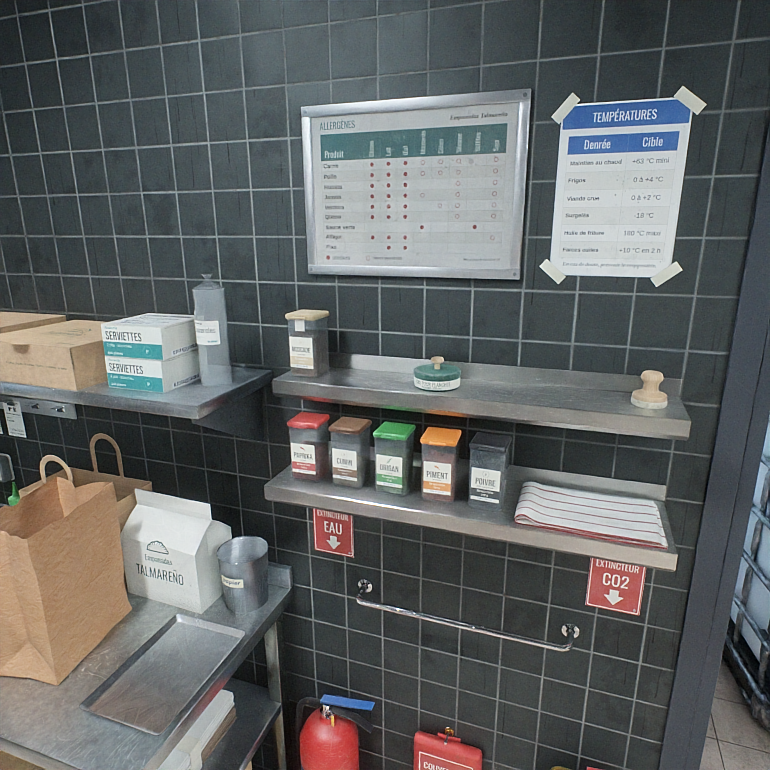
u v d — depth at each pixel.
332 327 1.267
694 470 1.088
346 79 1.111
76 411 1.614
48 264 1.500
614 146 0.985
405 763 1.553
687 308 1.017
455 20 1.017
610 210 1.014
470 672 1.395
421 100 1.063
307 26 1.109
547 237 1.065
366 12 1.065
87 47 1.285
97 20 1.258
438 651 1.412
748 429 1.032
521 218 1.060
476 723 1.432
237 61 1.175
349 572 1.438
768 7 0.868
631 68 0.948
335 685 1.563
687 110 0.935
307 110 1.142
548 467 1.185
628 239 1.017
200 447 1.494
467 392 1.094
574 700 1.316
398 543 1.364
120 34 1.248
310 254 1.225
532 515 1.044
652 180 0.979
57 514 1.362
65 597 1.191
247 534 1.521
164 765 1.291
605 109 0.974
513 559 1.272
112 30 1.252
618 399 1.045
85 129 1.346
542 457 1.184
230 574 1.367
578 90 0.982
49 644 1.159
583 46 0.962
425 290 1.172
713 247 0.978
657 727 1.263
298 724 1.507
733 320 0.997
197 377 1.262
